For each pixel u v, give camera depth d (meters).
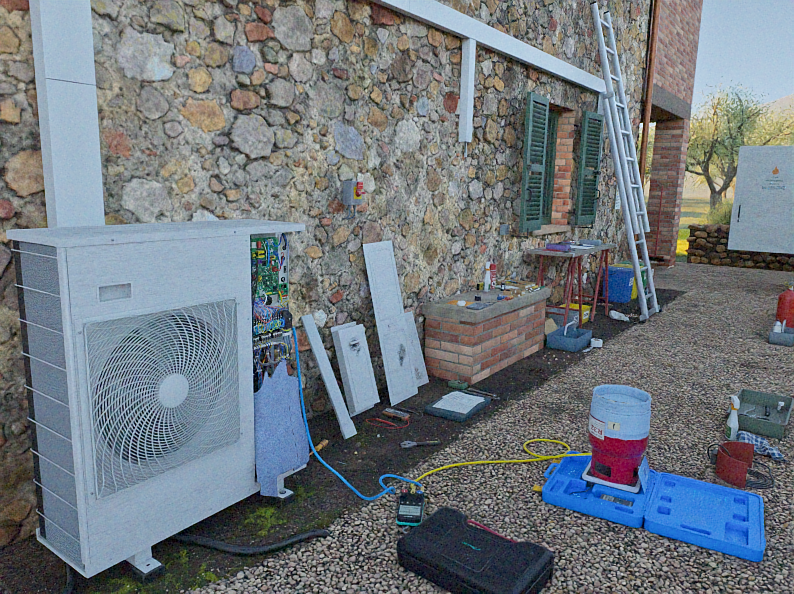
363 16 3.312
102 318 1.777
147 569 1.974
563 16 5.463
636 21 7.232
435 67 3.944
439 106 4.030
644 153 7.825
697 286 8.255
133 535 1.957
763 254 10.168
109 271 1.781
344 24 3.181
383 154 3.599
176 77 2.452
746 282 8.696
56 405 1.829
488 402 3.619
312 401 3.372
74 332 1.720
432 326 4.109
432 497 2.555
